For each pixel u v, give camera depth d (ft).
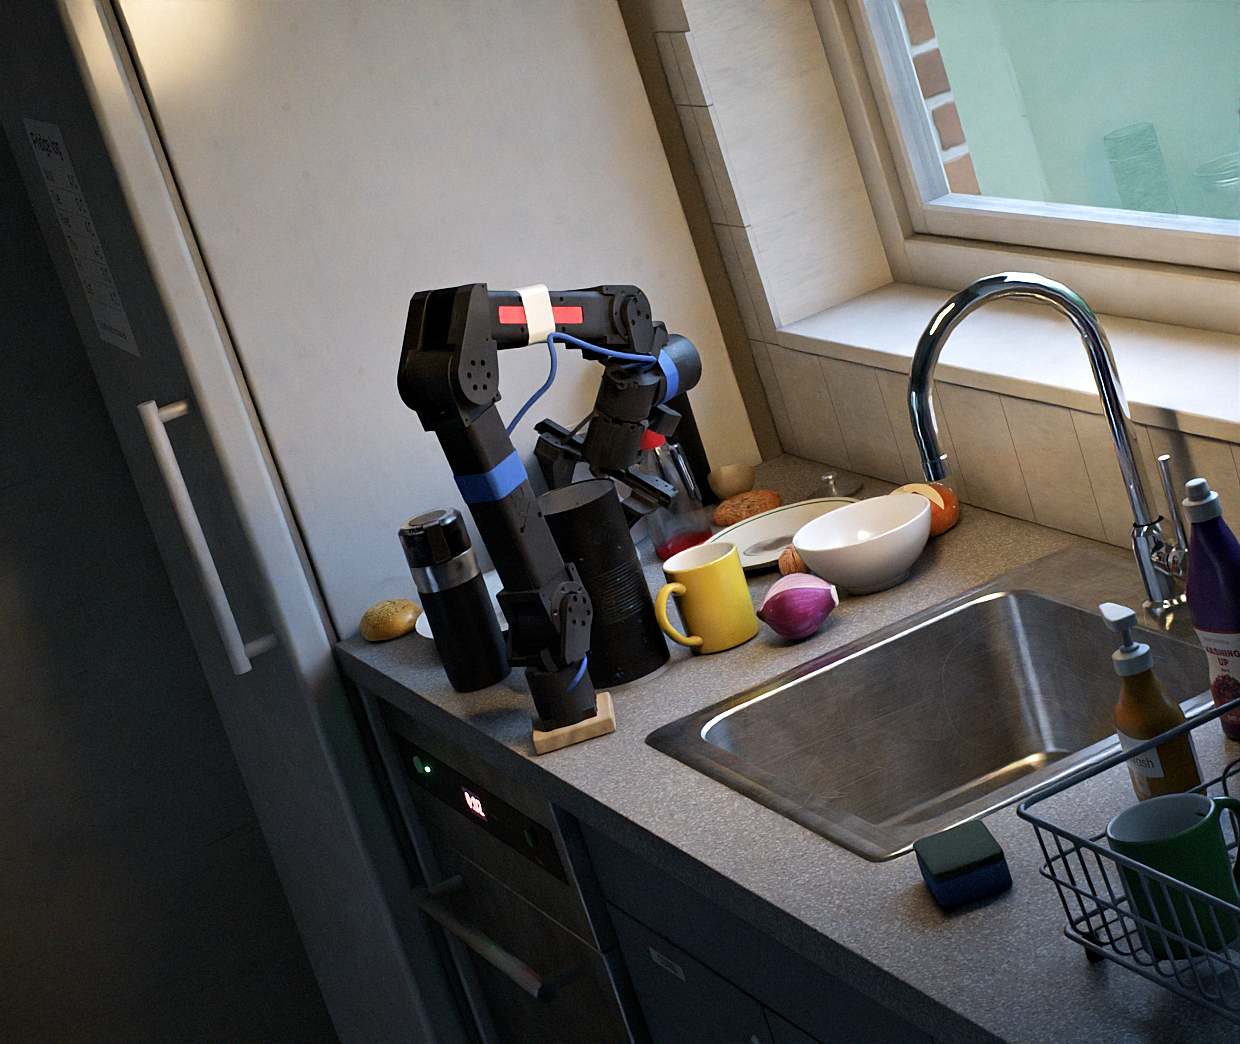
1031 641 10.882
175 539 14.077
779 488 12.967
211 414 12.566
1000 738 10.960
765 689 10.706
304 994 15.449
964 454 11.821
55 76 12.645
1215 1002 7.634
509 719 11.273
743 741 10.642
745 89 12.821
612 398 11.172
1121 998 7.805
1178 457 10.340
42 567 14.724
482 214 12.854
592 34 12.922
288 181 12.552
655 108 13.357
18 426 14.601
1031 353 11.405
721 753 10.260
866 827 9.305
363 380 12.766
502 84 12.814
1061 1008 7.855
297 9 12.477
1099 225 11.541
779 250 12.964
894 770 10.834
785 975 9.613
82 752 14.903
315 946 14.777
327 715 12.894
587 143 12.975
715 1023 10.483
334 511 12.794
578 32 12.900
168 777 15.067
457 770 12.069
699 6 12.705
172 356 12.659
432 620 11.655
